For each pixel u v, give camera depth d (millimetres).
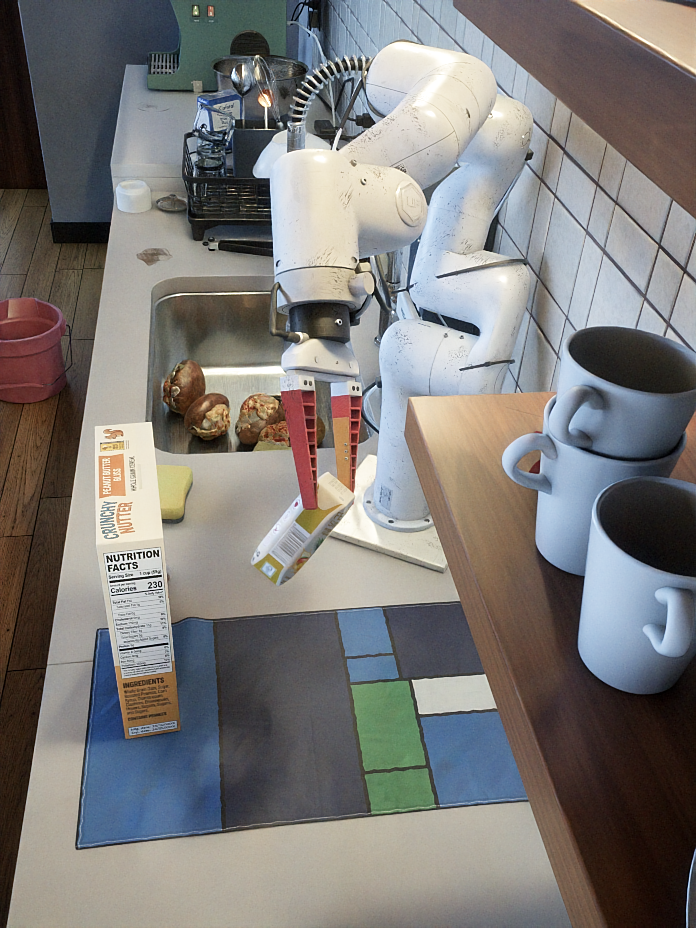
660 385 479
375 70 997
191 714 1082
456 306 1171
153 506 915
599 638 429
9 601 2374
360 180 783
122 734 1055
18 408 3079
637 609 399
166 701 1024
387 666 1157
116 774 1013
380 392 1680
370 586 1272
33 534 2589
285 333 744
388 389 1232
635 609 400
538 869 953
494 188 1144
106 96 3807
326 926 894
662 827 385
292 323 780
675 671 427
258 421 1897
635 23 307
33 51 3667
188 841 956
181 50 2825
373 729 1079
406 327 1205
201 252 2123
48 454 2887
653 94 281
